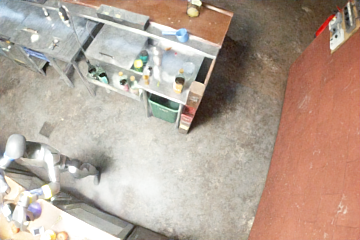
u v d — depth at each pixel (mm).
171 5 1633
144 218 2100
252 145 2429
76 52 1749
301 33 3081
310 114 1857
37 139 2260
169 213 2135
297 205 1521
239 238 2092
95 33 2107
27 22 1829
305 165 1644
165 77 1720
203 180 2268
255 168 2346
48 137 2288
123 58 1736
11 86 2440
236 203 2211
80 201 1936
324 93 1713
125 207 2120
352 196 1001
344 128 1298
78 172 1563
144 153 2314
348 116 1291
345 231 937
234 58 2790
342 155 1228
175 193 2205
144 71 1725
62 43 1766
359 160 1052
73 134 2316
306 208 1392
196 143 2391
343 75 1483
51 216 1216
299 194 1560
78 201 1892
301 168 1688
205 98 2570
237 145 2416
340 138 1309
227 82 2663
